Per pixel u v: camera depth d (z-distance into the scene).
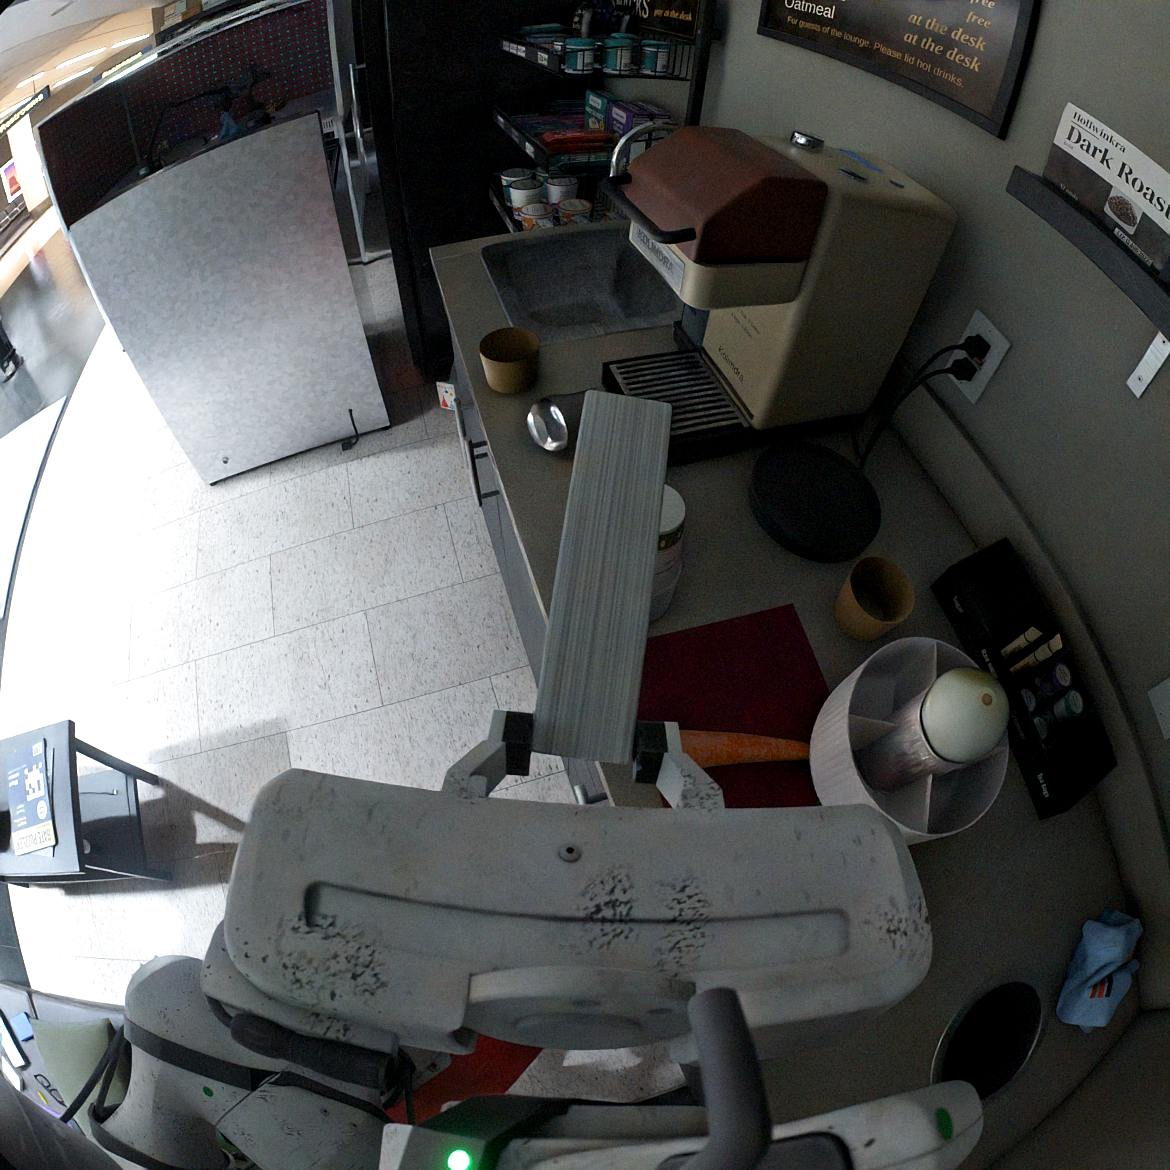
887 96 0.512
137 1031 0.191
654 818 0.156
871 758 0.487
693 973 0.114
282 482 1.837
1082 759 0.519
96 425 2.007
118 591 1.583
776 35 0.600
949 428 0.682
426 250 1.591
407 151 1.262
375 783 0.156
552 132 0.993
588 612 0.214
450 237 1.581
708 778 0.180
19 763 0.828
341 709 1.462
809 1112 0.351
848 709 0.448
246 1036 0.088
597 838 0.149
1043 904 0.447
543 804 0.158
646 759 0.193
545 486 0.699
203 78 1.794
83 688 1.391
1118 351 0.385
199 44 1.534
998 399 0.595
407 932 0.119
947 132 0.461
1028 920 0.440
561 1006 0.102
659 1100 0.958
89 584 1.586
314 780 0.152
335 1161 0.179
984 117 0.381
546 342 0.836
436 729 1.456
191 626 1.545
